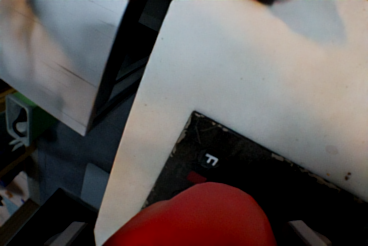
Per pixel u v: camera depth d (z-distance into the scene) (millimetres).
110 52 245
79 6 227
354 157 151
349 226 175
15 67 293
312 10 119
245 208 80
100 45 242
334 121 145
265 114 158
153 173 213
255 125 164
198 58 153
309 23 123
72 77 272
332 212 173
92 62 254
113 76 301
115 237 78
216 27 140
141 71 458
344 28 117
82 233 75
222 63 150
